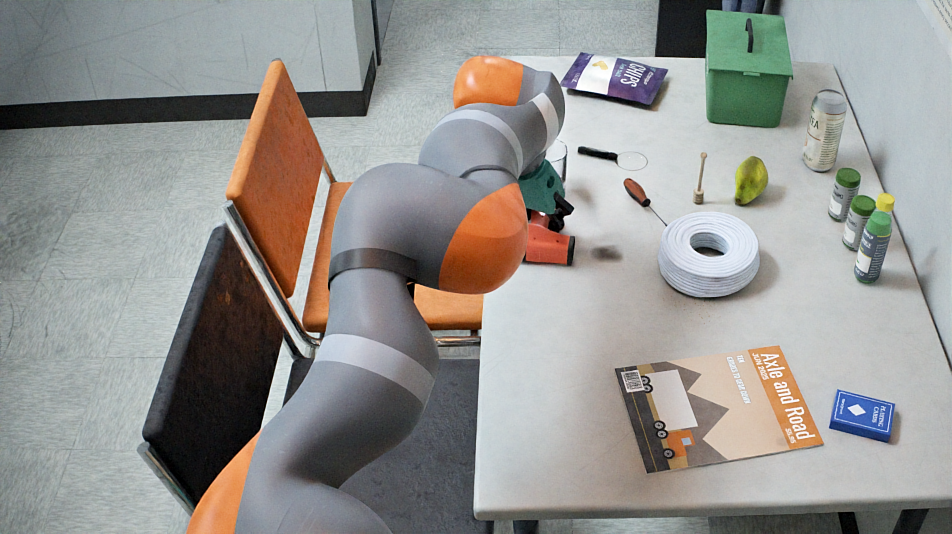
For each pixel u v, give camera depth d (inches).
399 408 43.56
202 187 120.71
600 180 76.86
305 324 80.45
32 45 120.09
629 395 61.95
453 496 69.17
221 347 64.86
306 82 128.12
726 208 75.30
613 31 150.86
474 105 55.12
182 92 127.41
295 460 41.50
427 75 139.99
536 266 69.81
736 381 63.18
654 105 84.42
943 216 67.31
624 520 90.76
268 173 76.78
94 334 102.76
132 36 120.94
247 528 39.38
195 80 126.35
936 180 68.41
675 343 65.42
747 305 68.21
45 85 124.40
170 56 123.53
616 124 82.17
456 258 46.76
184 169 123.11
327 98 129.93
